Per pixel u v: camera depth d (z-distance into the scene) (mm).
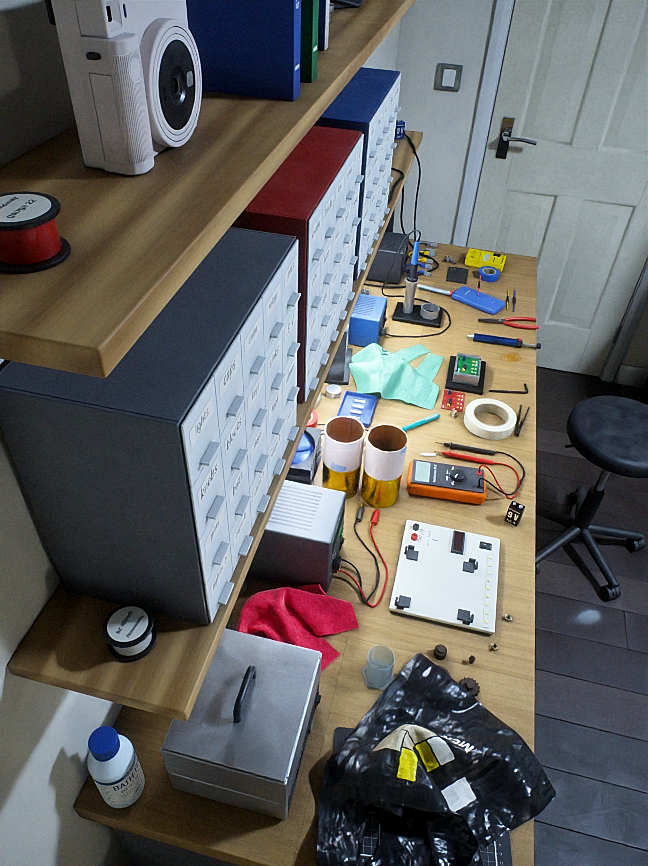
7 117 506
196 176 510
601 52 2229
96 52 448
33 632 674
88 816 871
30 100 528
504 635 1074
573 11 2177
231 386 598
